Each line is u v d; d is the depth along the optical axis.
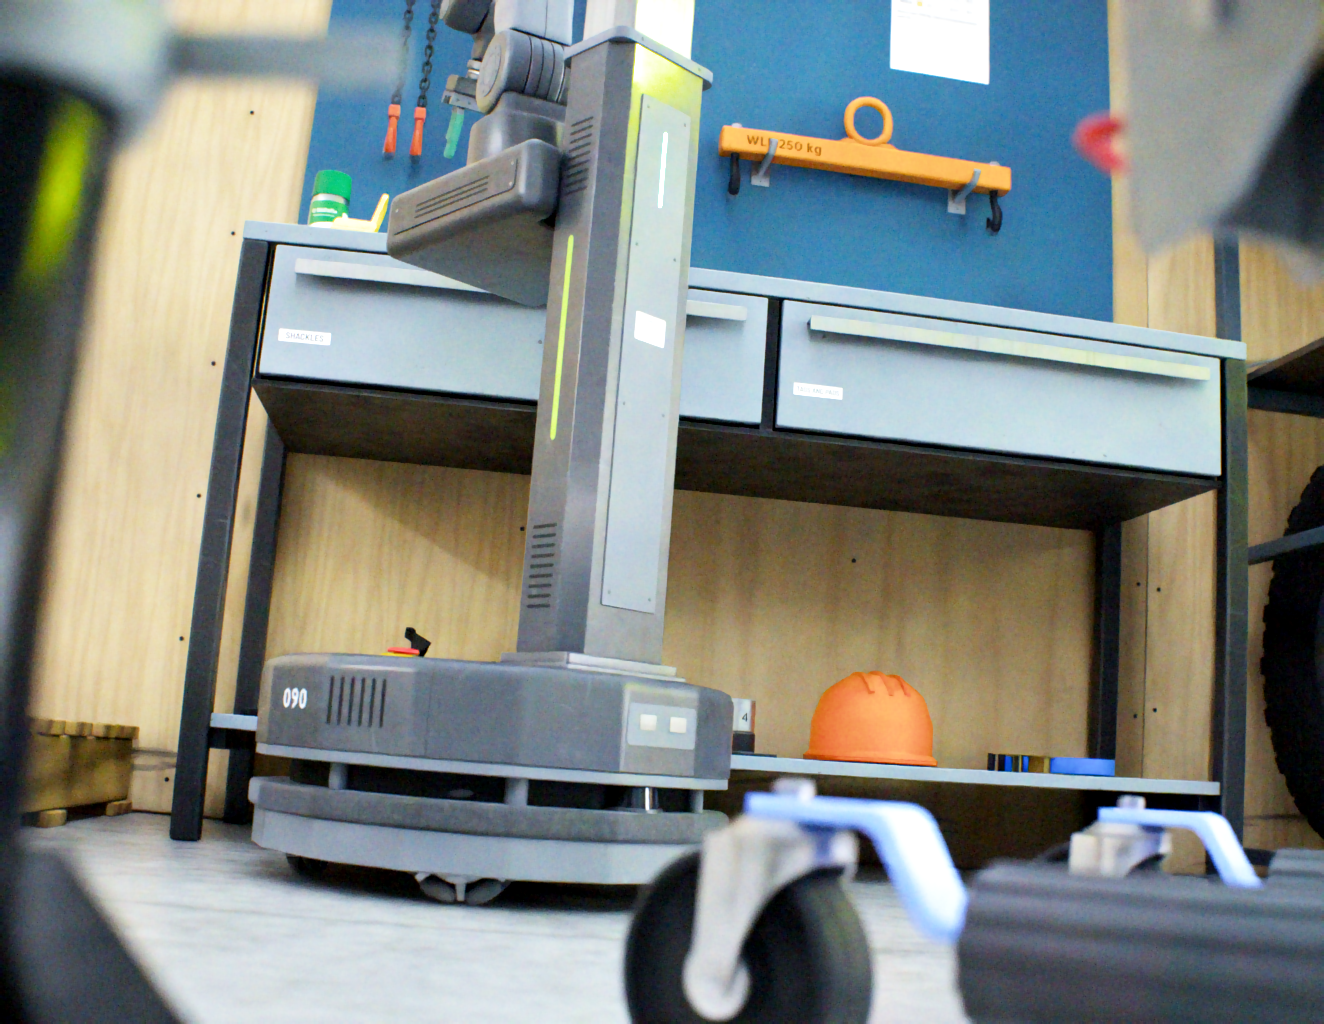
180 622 2.412
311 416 2.176
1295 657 2.547
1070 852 0.936
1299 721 2.505
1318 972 0.442
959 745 2.594
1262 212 0.401
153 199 2.521
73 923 0.297
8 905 0.244
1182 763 2.658
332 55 0.304
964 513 2.587
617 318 1.555
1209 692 2.690
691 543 2.576
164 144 2.540
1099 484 2.262
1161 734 2.660
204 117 2.560
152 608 2.408
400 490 2.509
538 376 2.046
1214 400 2.213
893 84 2.773
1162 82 0.392
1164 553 2.720
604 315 1.549
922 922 0.561
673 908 0.660
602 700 1.424
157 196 2.523
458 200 1.674
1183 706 2.677
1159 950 0.480
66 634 2.378
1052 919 0.511
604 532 1.519
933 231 2.734
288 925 1.128
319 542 2.472
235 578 2.439
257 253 2.010
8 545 0.269
